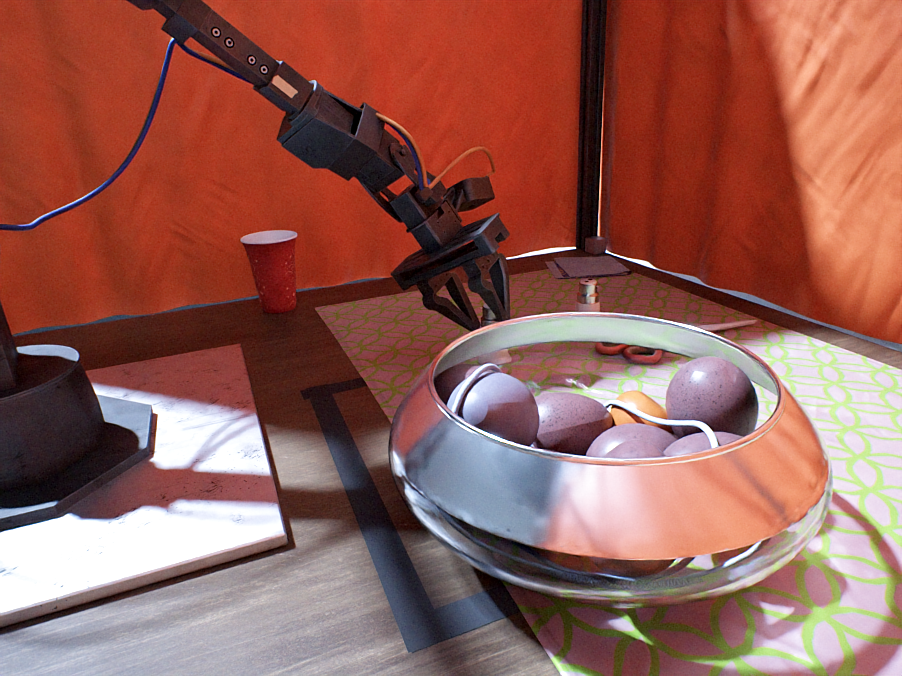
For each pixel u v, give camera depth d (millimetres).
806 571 375
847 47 666
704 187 903
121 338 830
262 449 521
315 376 682
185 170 883
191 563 399
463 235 636
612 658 325
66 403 489
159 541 416
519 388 380
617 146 1047
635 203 1040
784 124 764
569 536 293
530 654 331
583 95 1056
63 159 835
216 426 563
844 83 676
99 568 394
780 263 801
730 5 799
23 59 779
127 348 793
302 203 960
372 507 457
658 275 973
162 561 398
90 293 894
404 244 1054
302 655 338
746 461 307
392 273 694
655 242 1006
